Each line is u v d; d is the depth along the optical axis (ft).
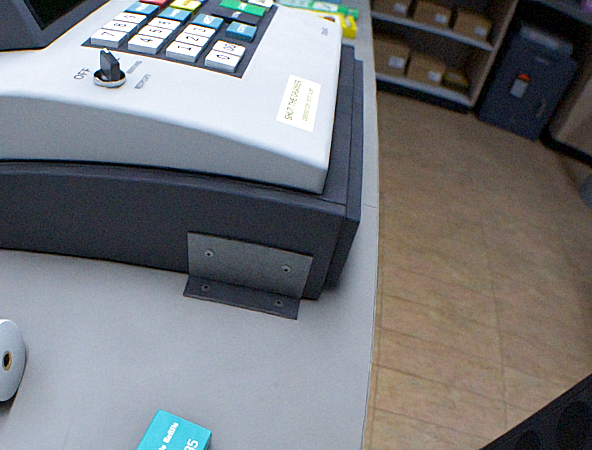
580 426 1.166
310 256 1.101
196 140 0.920
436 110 6.789
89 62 0.942
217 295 1.285
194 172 1.018
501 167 6.054
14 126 0.973
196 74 0.968
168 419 1.063
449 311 4.793
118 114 0.894
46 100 0.885
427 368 4.500
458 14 5.092
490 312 4.782
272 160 0.917
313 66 1.086
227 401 1.165
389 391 4.410
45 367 1.232
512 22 5.081
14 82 0.886
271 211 1.010
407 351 4.590
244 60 1.032
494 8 4.982
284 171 0.936
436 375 4.463
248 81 0.986
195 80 0.954
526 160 6.206
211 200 1.031
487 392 4.361
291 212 0.994
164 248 1.245
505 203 5.642
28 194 1.151
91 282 1.346
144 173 1.034
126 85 0.911
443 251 5.186
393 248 5.203
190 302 1.295
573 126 5.660
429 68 6.274
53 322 1.292
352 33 2.146
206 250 1.191
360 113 1.226
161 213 1.116
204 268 1.268
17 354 1.171
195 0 1.157
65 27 1.012
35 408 1.183
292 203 0.971
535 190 5.830
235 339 1.238
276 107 0.951
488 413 4.264
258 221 1.053
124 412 1.166
